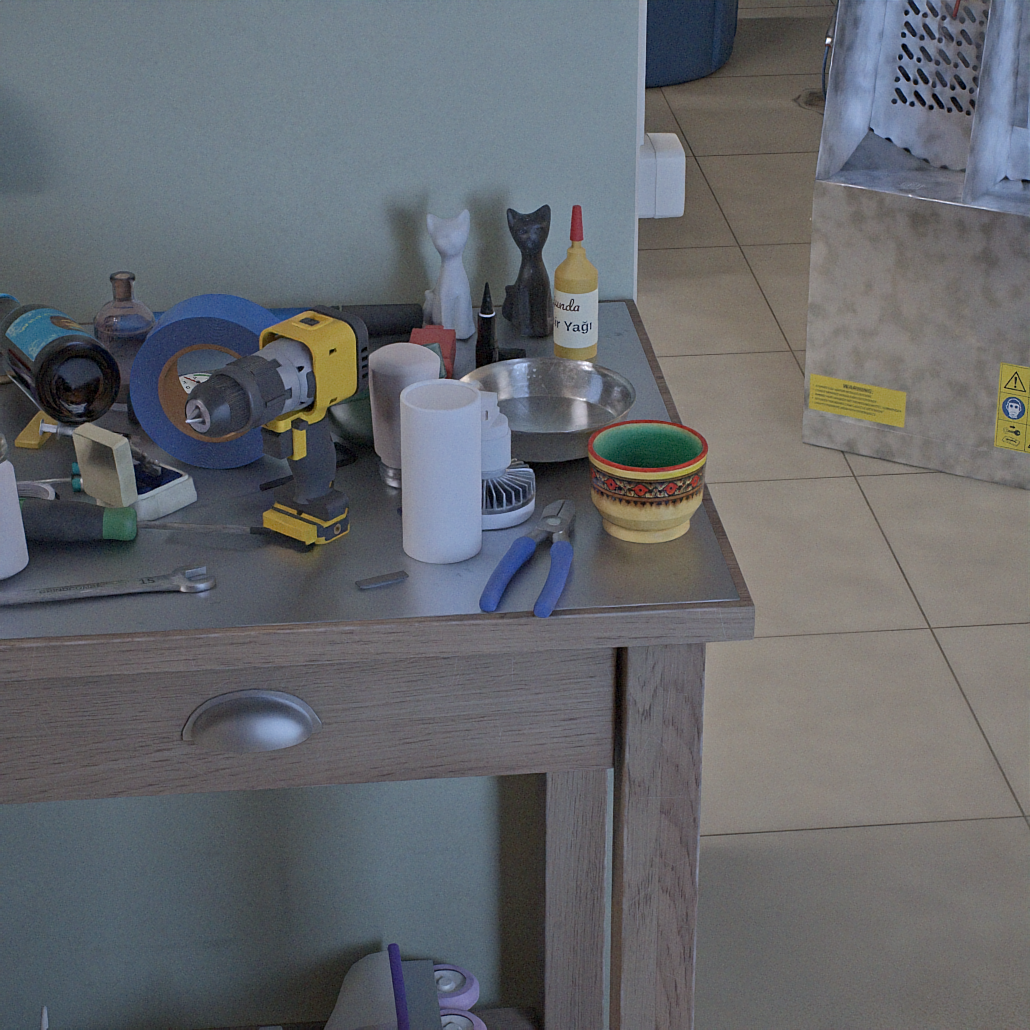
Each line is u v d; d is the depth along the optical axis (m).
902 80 4.513
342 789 2.917
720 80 6.175
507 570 2.203
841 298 4.439
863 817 3.608
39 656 2.135
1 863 2.910
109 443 2.257
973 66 4.532
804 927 3.398
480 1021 2.897
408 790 2.925
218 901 2.957
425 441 2.197
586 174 2.665
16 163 2.602
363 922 2.987
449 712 2.248
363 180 2.644
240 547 2.265
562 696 2.253
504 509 2.285
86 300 2.665
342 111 2.614
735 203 5.519
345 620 2.161
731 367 4.835
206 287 2.672
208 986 3.000
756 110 6.001
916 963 3.334
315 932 2.986
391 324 2.624
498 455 2.286
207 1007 3.011
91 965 2.974
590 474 2.271
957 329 4.369
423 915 2.991
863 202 4.359
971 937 3.380
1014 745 3.761
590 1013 2.950
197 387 2.158
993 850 3.543
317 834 2.936
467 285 2.613
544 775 2.836
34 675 2.141
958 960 3.340
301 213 2.651
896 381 4.450
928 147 4.512
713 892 3.462
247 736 2.208
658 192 2.688
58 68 2.569
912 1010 3.255
